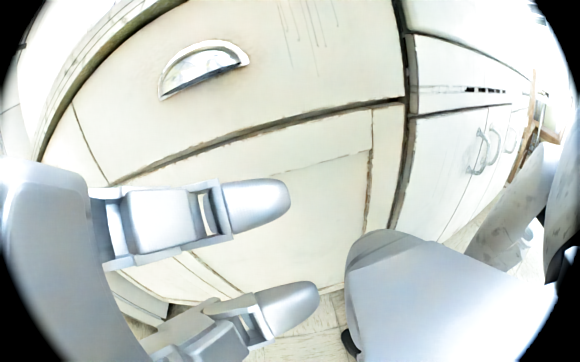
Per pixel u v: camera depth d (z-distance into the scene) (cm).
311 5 10.8
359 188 24.2
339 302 51.6
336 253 33.6
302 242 29.3
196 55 10.5
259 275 35.0
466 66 13.0
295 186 22.3
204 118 15.5
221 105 15.1
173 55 11.4
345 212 26.6
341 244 31.8
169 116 14.6
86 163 14.2
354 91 15.9
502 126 20.4
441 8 7.9
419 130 18.1
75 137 11.6
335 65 14.4
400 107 17.3
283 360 34.3
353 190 24.2
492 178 32.7
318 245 30.6
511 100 16.1
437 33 10.3
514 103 16.6
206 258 29.4
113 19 5.4
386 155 20.8
